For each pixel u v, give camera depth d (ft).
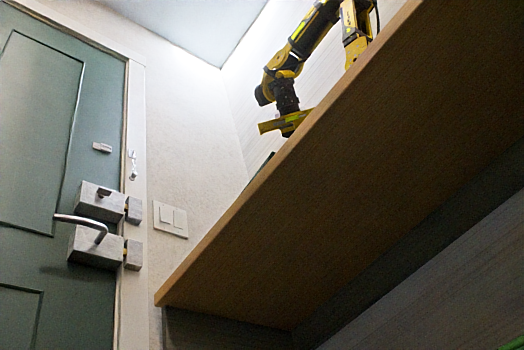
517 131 3.063
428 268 3.455
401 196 3.281
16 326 2.923
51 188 3.898
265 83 4.054
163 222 4.399
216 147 6.138
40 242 3.463
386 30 2.435
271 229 3.243
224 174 5.777
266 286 3.711
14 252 3.274
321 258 3.600
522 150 3.062
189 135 5.923
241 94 7.157
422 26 2.384
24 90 4.571
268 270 3.568
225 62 8.146
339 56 5.352
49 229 3.594
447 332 3.166
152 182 4.781
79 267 3.519
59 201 3.830
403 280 3.529
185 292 3.547
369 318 3.737
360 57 2.538
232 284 3.599
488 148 3.120
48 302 3.168
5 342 2.816
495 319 2.939
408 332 3.408
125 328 3.320
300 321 4.201
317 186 3.039
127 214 4.060
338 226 3.370
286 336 4.198
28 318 3.006
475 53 2.566
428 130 2.895
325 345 4.018
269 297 3.829
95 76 5.550
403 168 3.087
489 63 2.633
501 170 3.134
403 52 2.468
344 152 2.879
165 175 5.004
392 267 3.591
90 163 4.414
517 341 1.573
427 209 3.444
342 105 2.627
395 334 3.491
